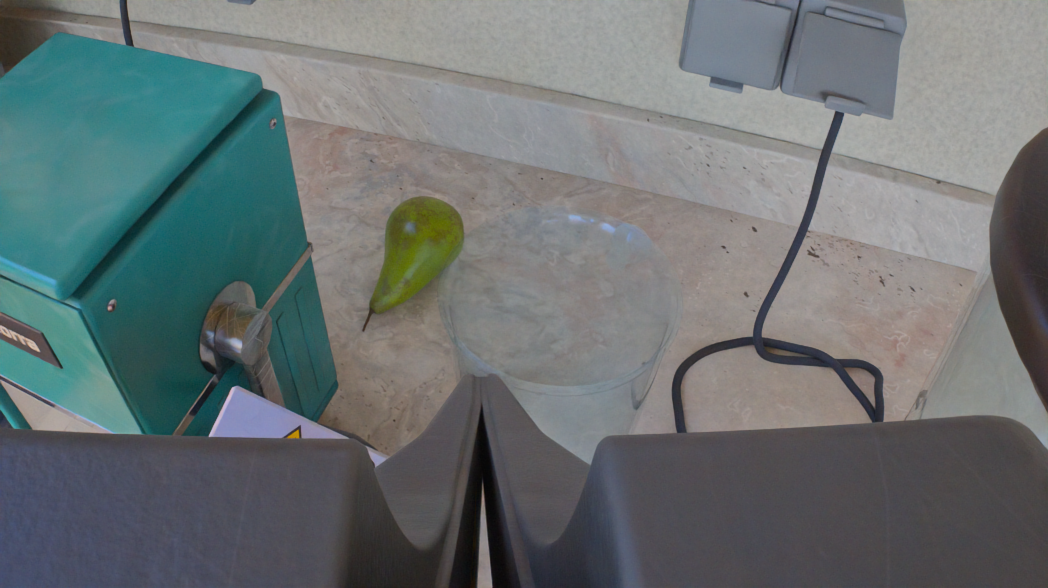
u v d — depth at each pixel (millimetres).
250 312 395
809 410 577
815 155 658
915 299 653
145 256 327
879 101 507
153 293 339
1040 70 556
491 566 125
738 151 665
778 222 705
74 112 356
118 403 344
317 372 521
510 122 709
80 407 369
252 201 396
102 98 363
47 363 348
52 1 774
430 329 611
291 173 425
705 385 588
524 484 85
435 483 85
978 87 583
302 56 720
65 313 302
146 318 338
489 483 111
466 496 87
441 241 607
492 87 696
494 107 702
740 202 700
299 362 494
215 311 388
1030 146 188
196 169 351
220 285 389
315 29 720
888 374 600
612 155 704
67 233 304
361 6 690
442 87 701
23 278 291
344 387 573
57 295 288
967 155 627
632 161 702
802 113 648
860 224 680
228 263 391
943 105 604
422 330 610
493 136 724
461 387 130
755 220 705
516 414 113
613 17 637
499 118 709
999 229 172
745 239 689
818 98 511
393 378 580
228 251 388
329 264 649
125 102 361
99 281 306
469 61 702
